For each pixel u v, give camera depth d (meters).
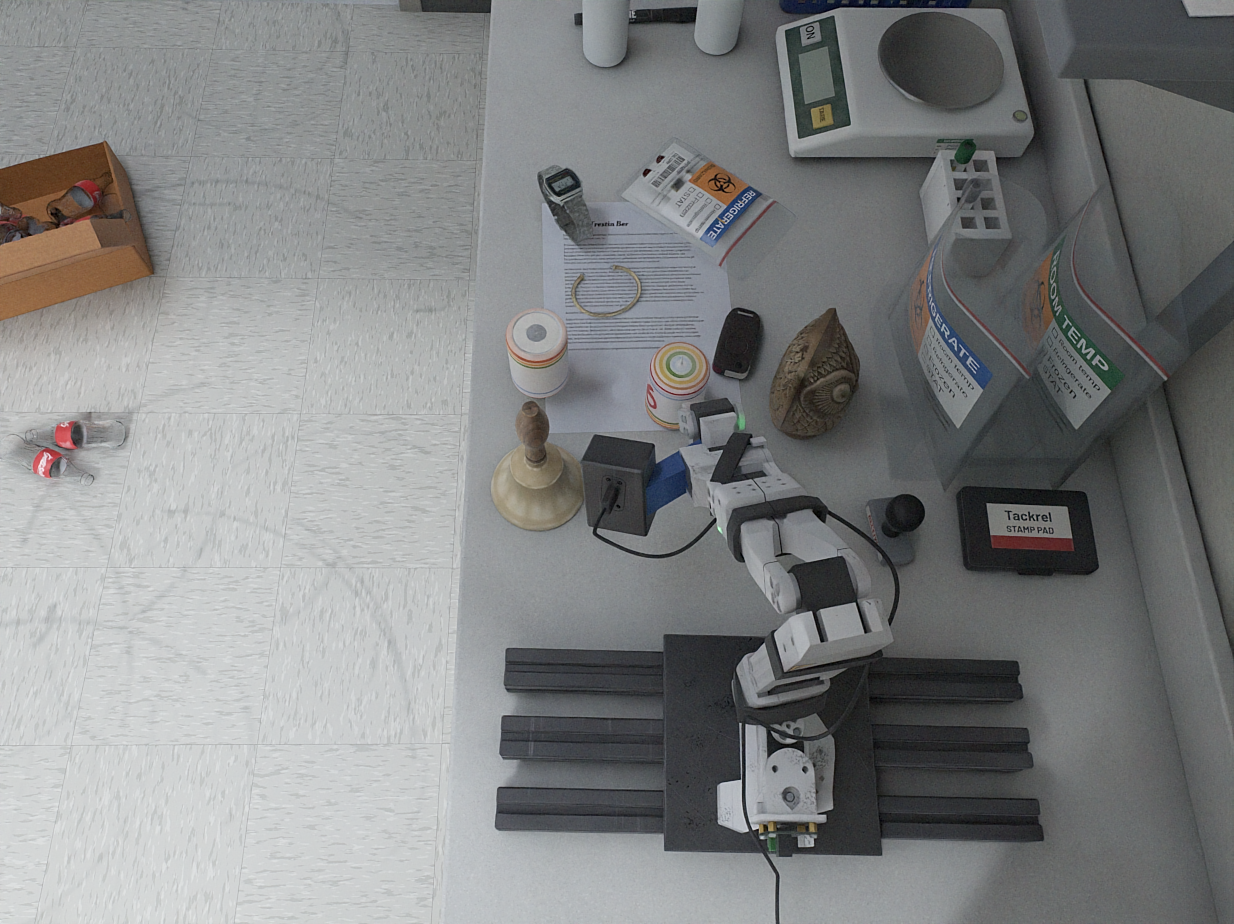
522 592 0.816
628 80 1.040
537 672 0.761
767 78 1.046
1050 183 1.000
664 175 0.971
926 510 0.856
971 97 0.963
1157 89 0.853
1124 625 0.820
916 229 0.974
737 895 0.730
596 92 1.032
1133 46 0.457
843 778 0.730
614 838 0.743
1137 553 0.839
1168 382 0.835
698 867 0.737
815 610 0.522
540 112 1.019
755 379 0.902
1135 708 0.793
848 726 0.745
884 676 0.772
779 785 0.656
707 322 0.924
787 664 0.537
